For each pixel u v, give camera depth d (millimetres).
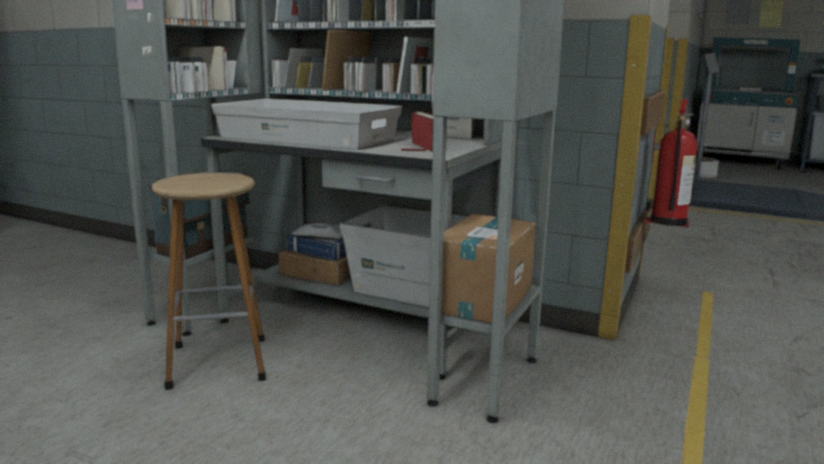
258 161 3014
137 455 1685
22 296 2759
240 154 3055
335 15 2362
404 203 2689
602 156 2283
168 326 1993
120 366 2166
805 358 2280
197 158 3191
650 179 2927
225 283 2502
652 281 3071
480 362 2246
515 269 1895
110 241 3587
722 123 6347
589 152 2301
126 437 1764
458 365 2222
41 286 2883
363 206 2787
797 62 6409
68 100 3549
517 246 1882
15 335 2377
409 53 2264
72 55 3443
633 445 1765
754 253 3531
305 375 2137
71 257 3298
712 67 5152
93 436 1762
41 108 3681
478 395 2027
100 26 3287
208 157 2353
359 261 2445
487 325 1841
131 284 2932
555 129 2337
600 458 1708
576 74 2254
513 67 1588
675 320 2616
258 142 2212
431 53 2431
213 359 2234
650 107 2259
